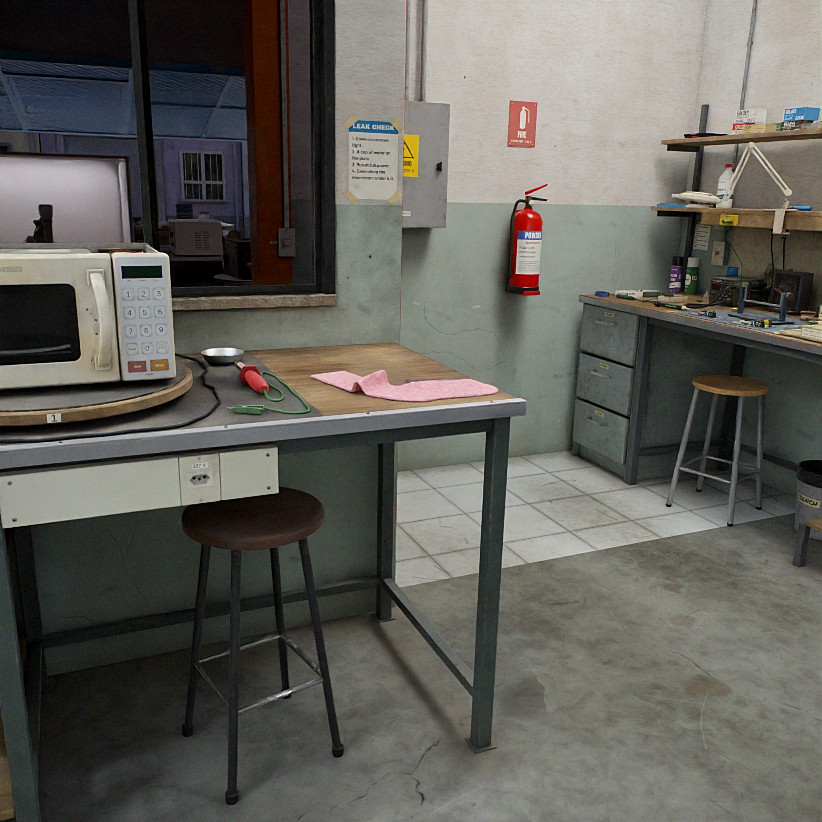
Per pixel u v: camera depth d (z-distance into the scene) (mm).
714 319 3230
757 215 3404
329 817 1734
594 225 3984
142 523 2206
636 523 3344
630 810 1773
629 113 3896
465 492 3649
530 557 3006
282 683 2120
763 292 3738
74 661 2231
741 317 3258
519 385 4054
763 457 3772
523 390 4072
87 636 2168
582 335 4005
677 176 4109
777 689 2226
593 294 3994
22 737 1480
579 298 3969
